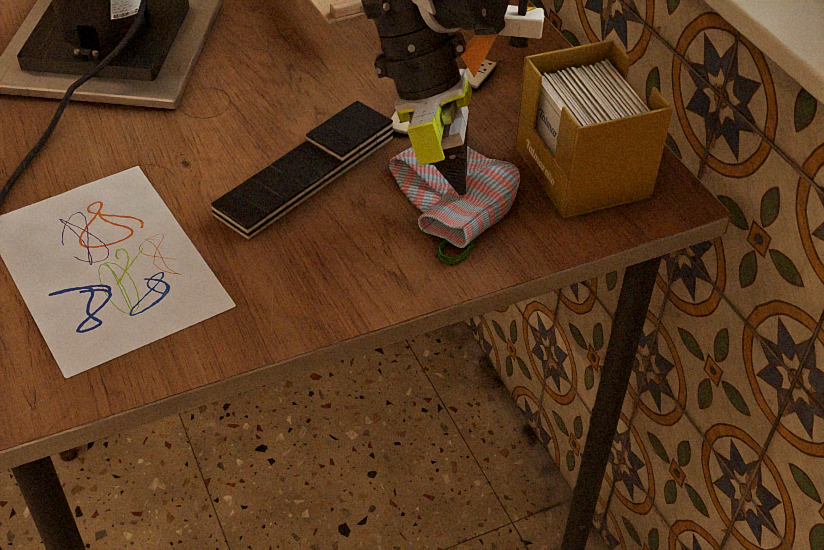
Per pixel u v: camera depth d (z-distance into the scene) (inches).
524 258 37.63
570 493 65.39
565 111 36.74
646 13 43.75
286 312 35.64
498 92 44.25
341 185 40.06
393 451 67.21
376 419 68.87
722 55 39.99
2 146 41.16
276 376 34.55
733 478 47.83
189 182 39.98
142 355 34.23
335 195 39.67
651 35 43.86
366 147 40.82
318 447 67.29
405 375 71.40
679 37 42.14
